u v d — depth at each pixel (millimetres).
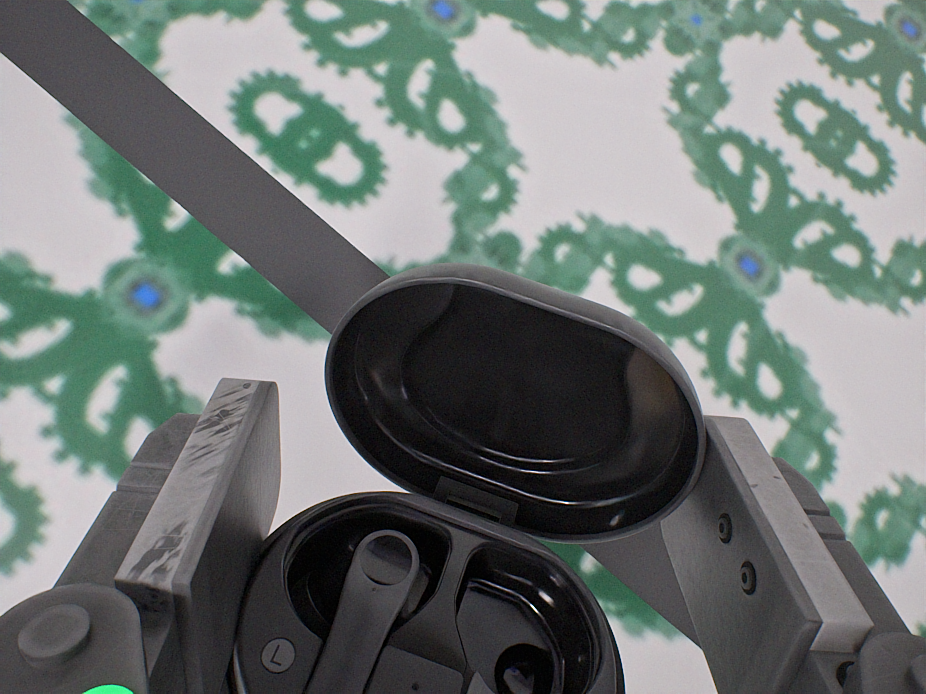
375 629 83
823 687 67
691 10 238
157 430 89
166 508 72
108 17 194
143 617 65
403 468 110
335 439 181
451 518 96
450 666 86
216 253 185
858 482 210
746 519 81
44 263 175
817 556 75
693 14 238
